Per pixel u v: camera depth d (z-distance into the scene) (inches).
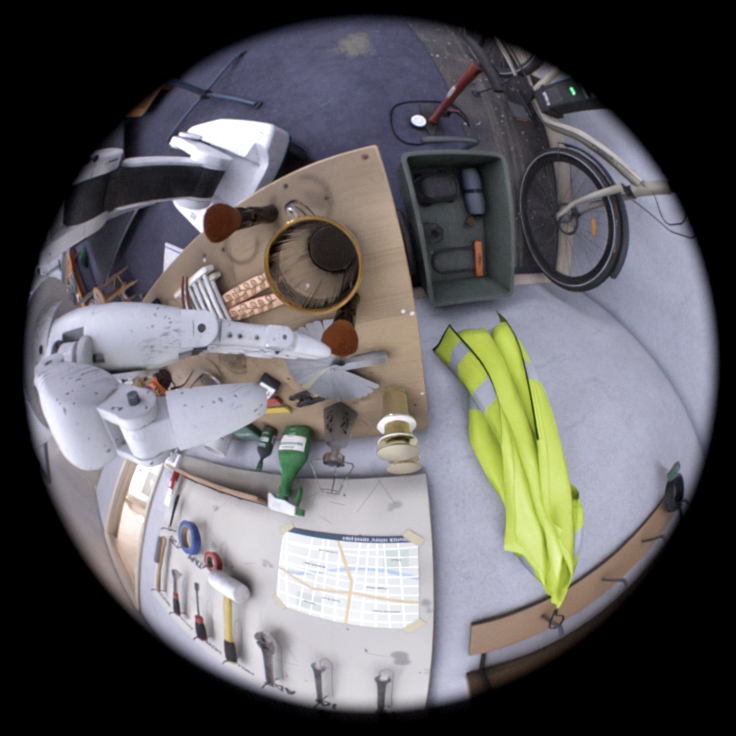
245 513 14.10
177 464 20.29
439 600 6.83
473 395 16.02
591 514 6.11
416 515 12.09
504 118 12.15
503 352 16.90
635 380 10.49
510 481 9.32
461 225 26.99
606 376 13.83
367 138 21.42
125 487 19.37
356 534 11.86
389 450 10.66
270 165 17.26
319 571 9.58
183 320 2.20
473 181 19.27
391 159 24.62
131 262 28.79
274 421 18.63
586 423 12.10
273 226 7.27
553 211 24.79
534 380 12.84
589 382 14.77
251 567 9.53
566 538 4.77
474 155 13.48
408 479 14.50
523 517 7.62
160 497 16.22
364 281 9.34
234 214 4.03
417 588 7.54
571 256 27.34
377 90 12.46
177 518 12.77
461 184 21.18
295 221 4.32
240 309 9.57
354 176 5.94
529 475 8.99
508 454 10.20
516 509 8.30
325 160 5.35
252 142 12.38
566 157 7.83
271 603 6.76
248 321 10.82
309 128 18.86
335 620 5.93
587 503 7.09
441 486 14.26
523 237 31.67
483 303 32.66
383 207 6.91
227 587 6.03
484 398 14.66
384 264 8.74
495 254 26.31
